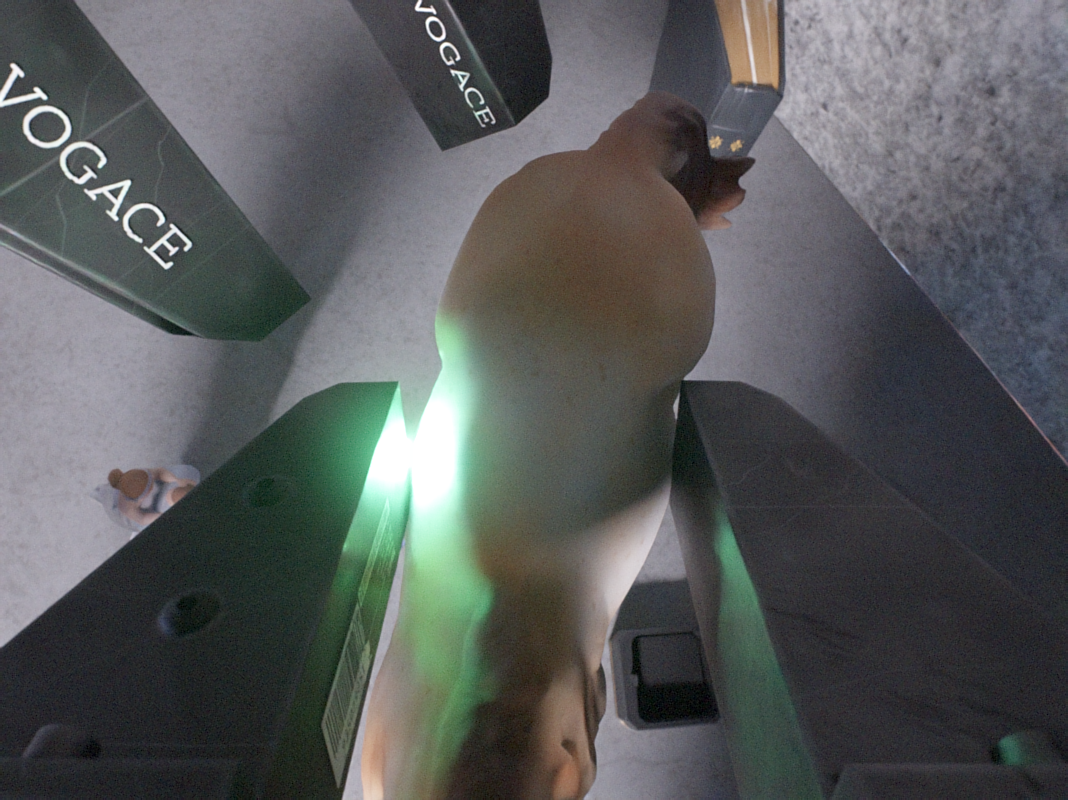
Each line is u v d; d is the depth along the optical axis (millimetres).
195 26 597
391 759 102
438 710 98
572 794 112
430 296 537
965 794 52
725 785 445
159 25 593
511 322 115
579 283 114
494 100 122
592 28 650
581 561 115
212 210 94
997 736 63
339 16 619
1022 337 536
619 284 114
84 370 486
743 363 550
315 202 553
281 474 98
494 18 119
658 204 127
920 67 502
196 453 476
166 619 75
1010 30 439
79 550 447
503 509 112
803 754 63
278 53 598
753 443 102
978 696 66
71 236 85
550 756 102
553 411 114
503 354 115
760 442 103
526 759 95
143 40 586
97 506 457
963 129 497
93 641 73
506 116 123
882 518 88
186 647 73
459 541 113
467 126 132
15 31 79
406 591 119
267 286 100
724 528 91
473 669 99
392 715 105
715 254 581
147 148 89
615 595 124
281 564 83
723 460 99
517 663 100
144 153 89
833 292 582
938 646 71
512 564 109
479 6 117
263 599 78
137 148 88
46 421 471
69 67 83
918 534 86
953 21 466
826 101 585
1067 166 449
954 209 533
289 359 507
